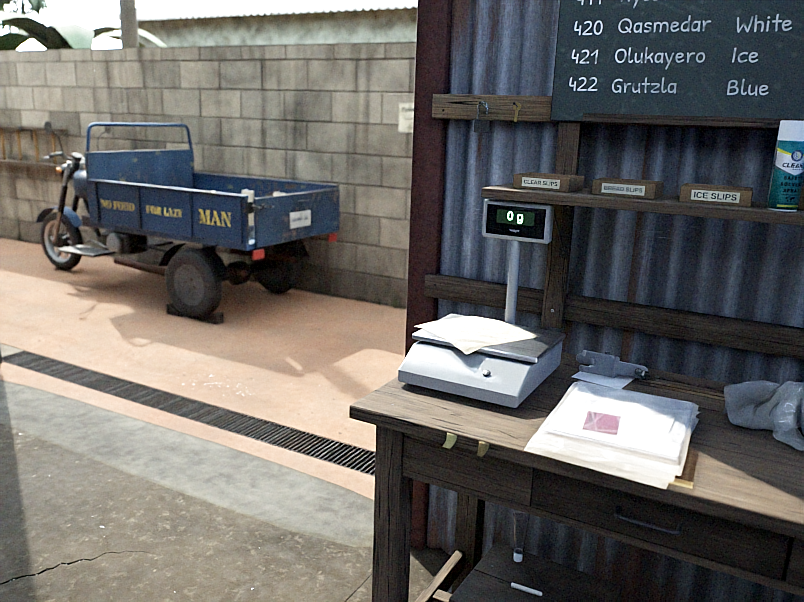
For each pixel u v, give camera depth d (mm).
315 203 5170
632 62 1727
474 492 1480
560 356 1779
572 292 2042
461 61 2044
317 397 3741
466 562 2120
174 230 4910
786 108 1592
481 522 2116
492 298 2090
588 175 1945
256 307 5431
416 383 1626
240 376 3999
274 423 3412
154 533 2489
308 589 2224
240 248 4652
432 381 1603
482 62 2011
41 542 2415
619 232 1925
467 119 2015
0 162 7466
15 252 7133
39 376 3893
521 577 1606
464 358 1622
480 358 1611
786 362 1798
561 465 1317
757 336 1763
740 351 1854
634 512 1314
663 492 1233
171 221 4905
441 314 2246
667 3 1663
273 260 5771
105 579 2237
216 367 4126
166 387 3802
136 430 3279
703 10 1630
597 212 1943
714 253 1826
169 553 2380
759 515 1163
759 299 1796
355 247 5642
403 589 1667
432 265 2191
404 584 1668
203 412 3504
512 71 1984
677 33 1666
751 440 1429
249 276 5422
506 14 1943
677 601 2076
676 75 1686
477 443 1395
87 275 6268
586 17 1757
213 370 4077
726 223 1803
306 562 2358
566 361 1865
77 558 2336
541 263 2056
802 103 1576
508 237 1785
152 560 2340
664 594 2091
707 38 1639
